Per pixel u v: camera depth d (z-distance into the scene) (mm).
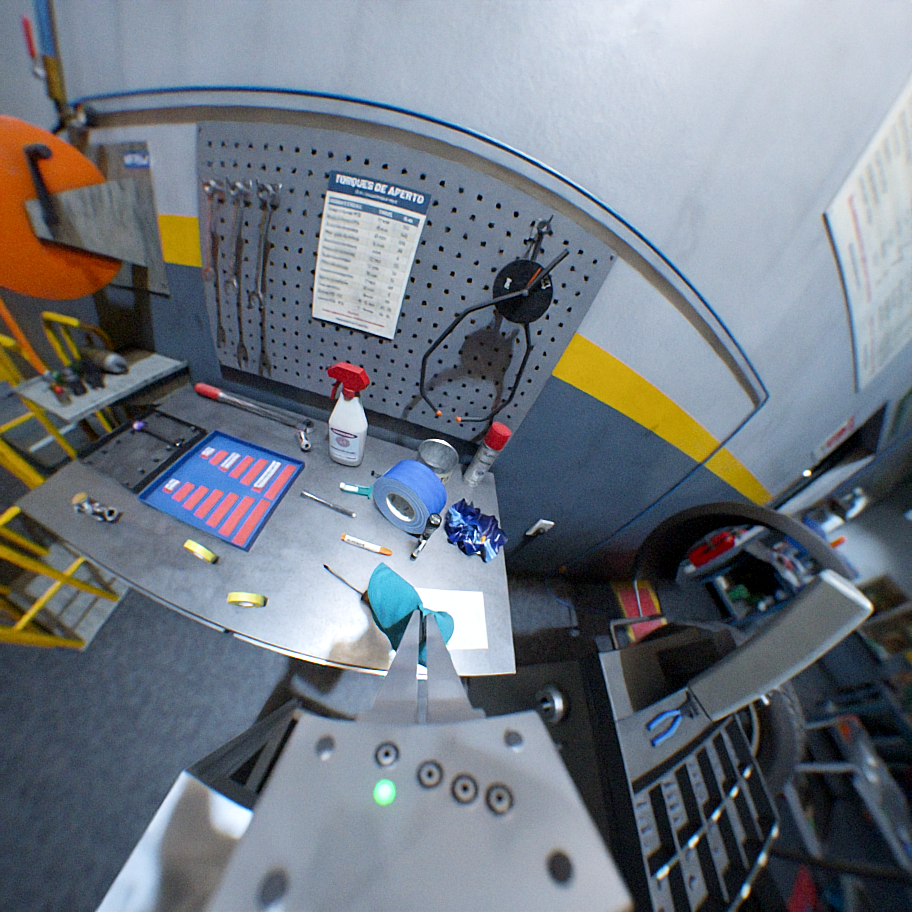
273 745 377
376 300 417
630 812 135
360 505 477
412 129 227
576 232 316
